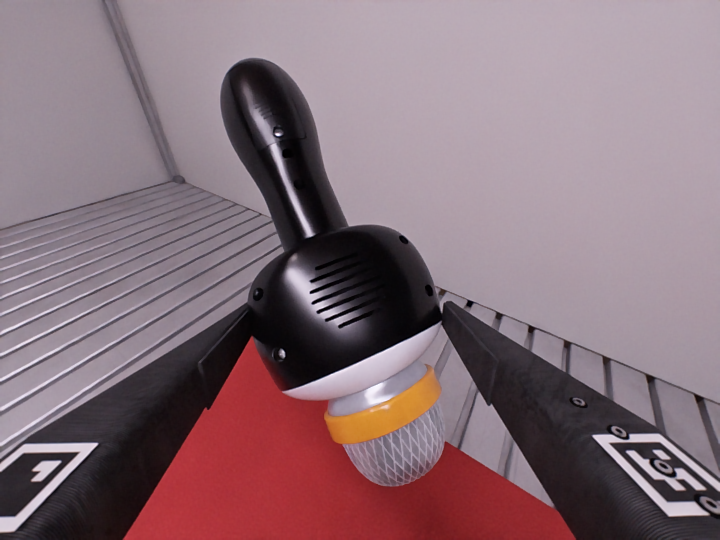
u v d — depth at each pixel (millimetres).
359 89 372
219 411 288
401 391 119
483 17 268
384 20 316
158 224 598
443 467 256
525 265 363
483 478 250
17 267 466
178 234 566
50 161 581
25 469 51
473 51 285
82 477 51
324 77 391
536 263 354
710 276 269
